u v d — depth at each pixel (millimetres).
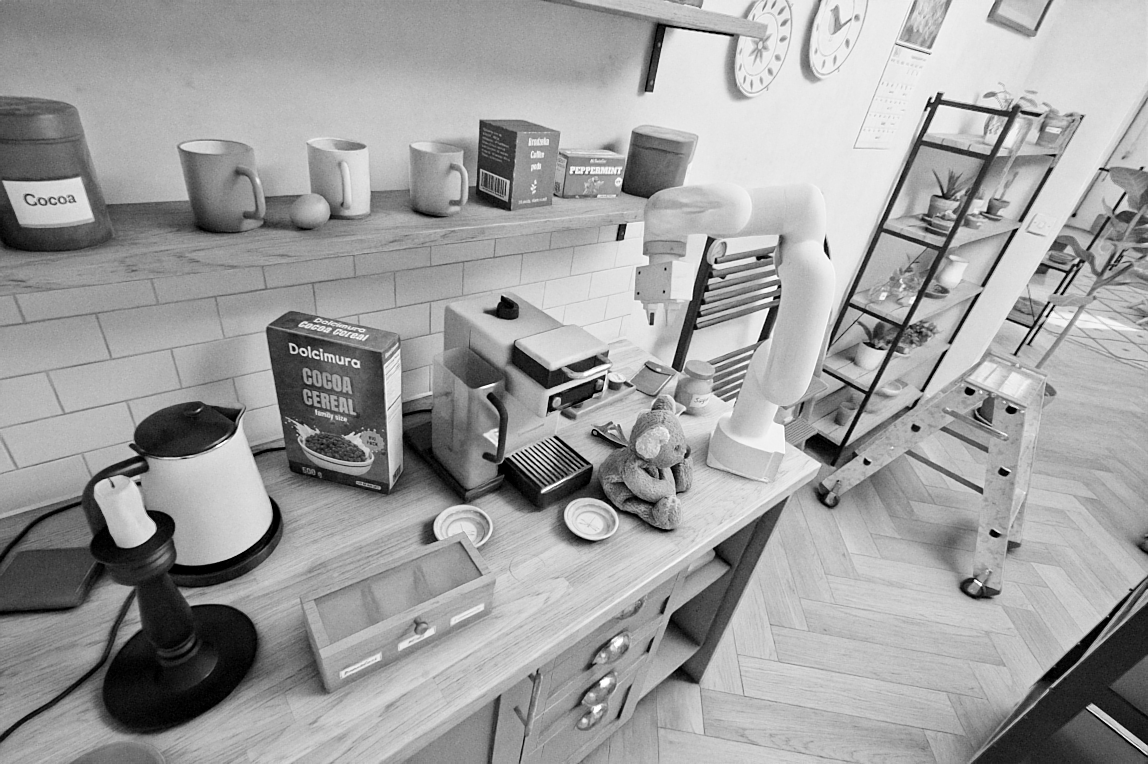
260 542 841
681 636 1688
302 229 761
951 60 2079
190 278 848
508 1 950
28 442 821
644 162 1142
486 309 1023
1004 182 2805
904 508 2606
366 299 1049
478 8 925
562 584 885
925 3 1766
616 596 880
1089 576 2398
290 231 749
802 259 889
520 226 927
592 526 985
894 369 2759
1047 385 3252
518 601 848
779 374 965
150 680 683
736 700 1722
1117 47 2399
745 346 2181
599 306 1488
